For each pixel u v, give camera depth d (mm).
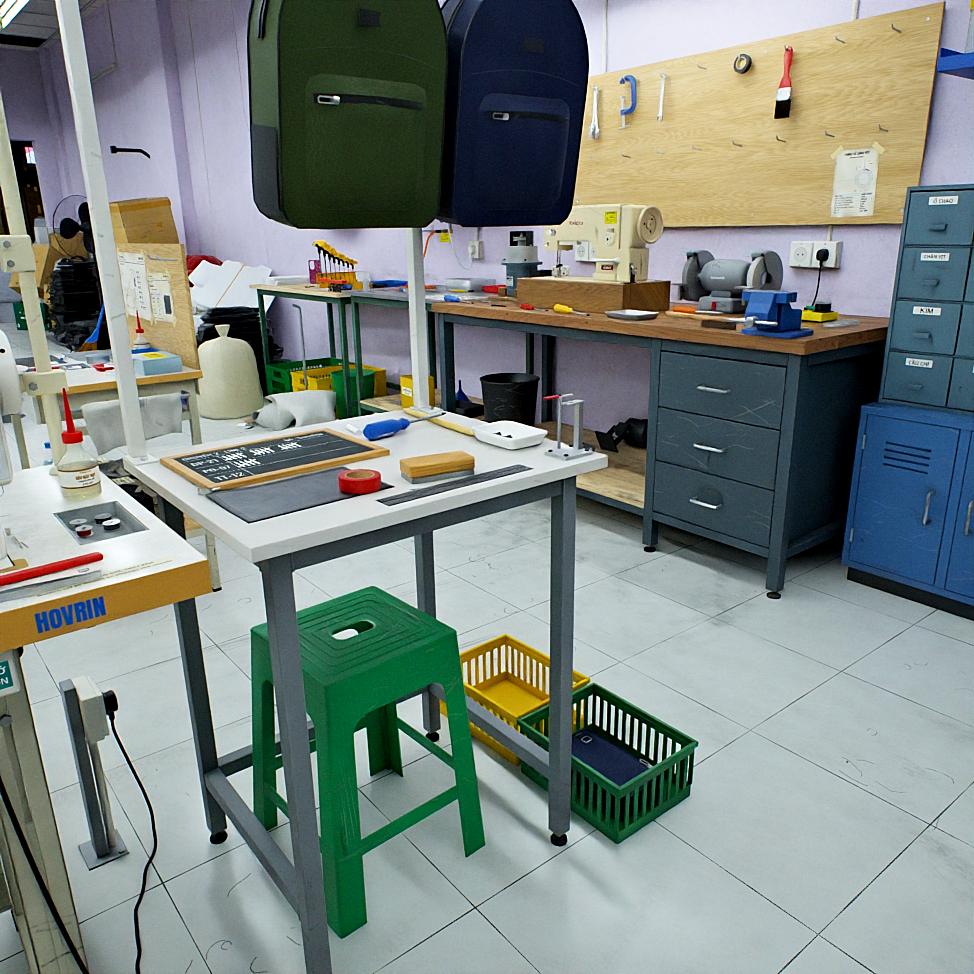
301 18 1135
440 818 1590
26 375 1169
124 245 2702
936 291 2275
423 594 1709
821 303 2587
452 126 1367
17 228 1123
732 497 2532
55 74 10085
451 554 2879
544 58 1405
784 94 2748
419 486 1145
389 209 1332
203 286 6215
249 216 6484
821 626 2319
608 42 3374
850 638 2250
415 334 1589
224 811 1416
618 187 3445
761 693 1994
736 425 2465
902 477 2378
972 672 2070
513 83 1386
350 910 1324
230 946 1313
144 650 2252
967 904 1369
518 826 1565
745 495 2492
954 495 2274
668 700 1971
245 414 5084
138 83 7844
